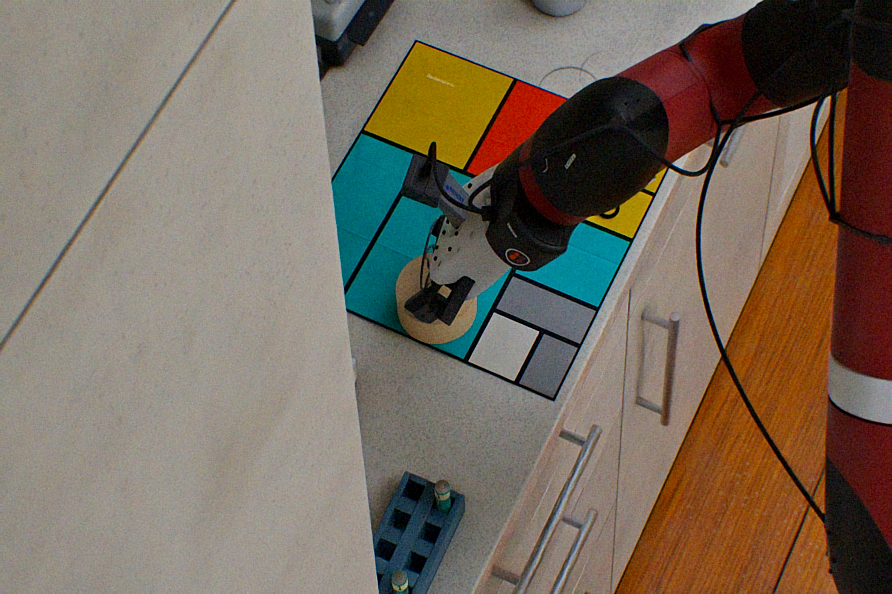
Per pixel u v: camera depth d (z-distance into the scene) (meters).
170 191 1.047
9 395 0.954
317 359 1.336
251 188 1.143
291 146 1.178
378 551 1.860
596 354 2.008
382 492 1.907
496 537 1.877
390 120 2.149
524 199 1.775
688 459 2.918
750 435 2.936
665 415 2.402
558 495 2.178
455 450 1.929
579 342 1.989
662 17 2.216
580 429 2.174
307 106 1.181
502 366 1.977
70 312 0.986
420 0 2.242
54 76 0.898
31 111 0.889
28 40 0.867
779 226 3.137
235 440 1.245
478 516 1.890
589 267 2.037
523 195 1.776
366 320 2.014
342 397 1.408
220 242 1.127
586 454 2.042
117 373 1.057
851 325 1.447
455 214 1.870
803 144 3.027
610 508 2.487
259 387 1.254
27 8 0.858
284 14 1.108
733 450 2.924
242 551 1.320
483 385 1.968
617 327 2.182
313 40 1.157
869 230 1.420
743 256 2.810
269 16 1.091
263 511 1.333
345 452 1.453
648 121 1.701
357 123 2.150
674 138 1.734
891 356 1.431
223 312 1.163
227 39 1.051
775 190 2.887
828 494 1.509
